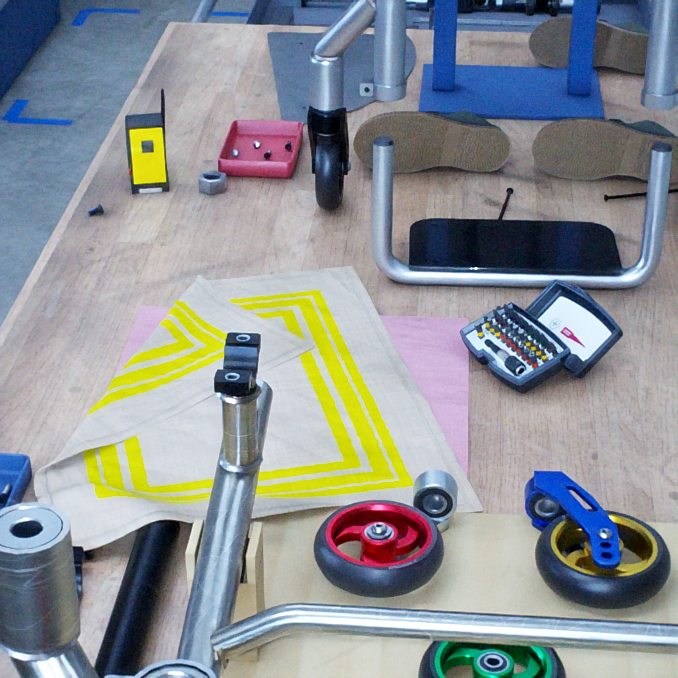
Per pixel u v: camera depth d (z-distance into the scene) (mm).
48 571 659
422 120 1891
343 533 1213
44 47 4994
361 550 1203
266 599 1191
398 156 1910
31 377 1505
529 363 1484
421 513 1221
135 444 1401
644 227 1626
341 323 1591
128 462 1377
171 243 1753
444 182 1896
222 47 2311
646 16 2666
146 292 1654
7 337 1572
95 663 1121
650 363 1528
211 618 1029
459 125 1894
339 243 1754
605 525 1204
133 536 1289
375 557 1194
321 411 1448
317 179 1772
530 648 1108
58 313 1614
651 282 1673
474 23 2729
